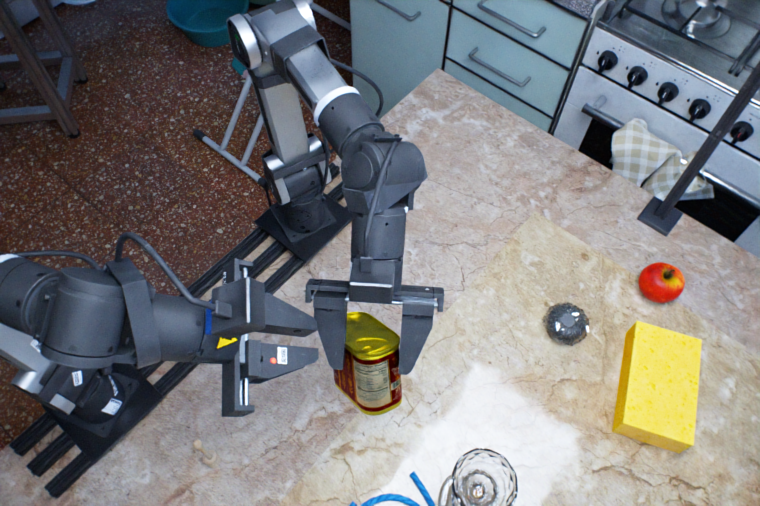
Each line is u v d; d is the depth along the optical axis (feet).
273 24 2.330
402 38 5.787
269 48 2.306
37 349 2.530
